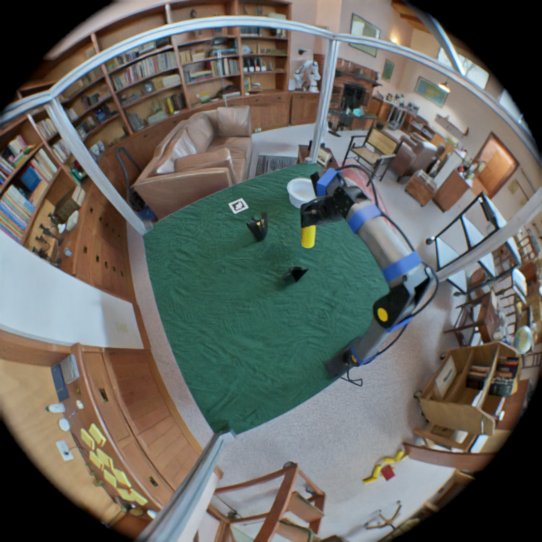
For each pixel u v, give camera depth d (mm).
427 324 1181
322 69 1807
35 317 297
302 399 483
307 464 760
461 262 386
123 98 1075
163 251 743
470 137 1509
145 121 1667
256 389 505
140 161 1950
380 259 265
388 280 253
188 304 637
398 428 786
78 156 299
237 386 510
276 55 1418
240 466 771
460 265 398
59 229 813
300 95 2190
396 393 955
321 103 631
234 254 725
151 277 689
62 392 344
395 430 783
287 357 551
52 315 413
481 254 284
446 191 1598
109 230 1329
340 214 371
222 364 544
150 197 1137
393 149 1529
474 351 607
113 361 720
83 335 584
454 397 517
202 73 1338
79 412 333
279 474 629
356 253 714
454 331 978
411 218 1745
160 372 1116
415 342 1127
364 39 184
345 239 746
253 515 442
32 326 262
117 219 1563
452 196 1527
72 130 220
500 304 1037
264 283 668
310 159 970
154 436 589
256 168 2092
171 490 309
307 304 629
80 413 332
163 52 857
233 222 797
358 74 1690
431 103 2008
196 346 570
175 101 1639
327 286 655
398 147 1447
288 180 922
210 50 1170
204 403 479
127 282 1354
